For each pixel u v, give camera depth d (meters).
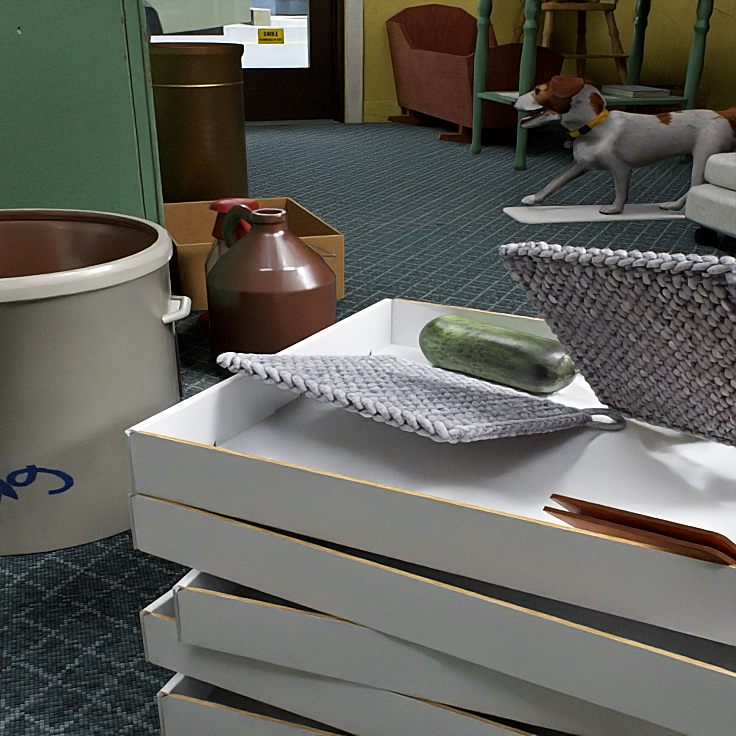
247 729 0.684
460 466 0.701
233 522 0.629
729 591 0.500
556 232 2.270
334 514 0.595
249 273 1.318
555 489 0.670
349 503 0.586
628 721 0.572
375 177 2.924
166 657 0.717
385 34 3.997
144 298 0.930
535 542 0.539
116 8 1.087
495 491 0.666
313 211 2.467
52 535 0.957
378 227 2.305
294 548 0.610
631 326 0.647
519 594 0.639
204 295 1.689
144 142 1.164
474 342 0.836
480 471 0.694
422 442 0.738
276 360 0.729
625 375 0.709
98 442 0.938
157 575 0.929
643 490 0.669
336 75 4.063
